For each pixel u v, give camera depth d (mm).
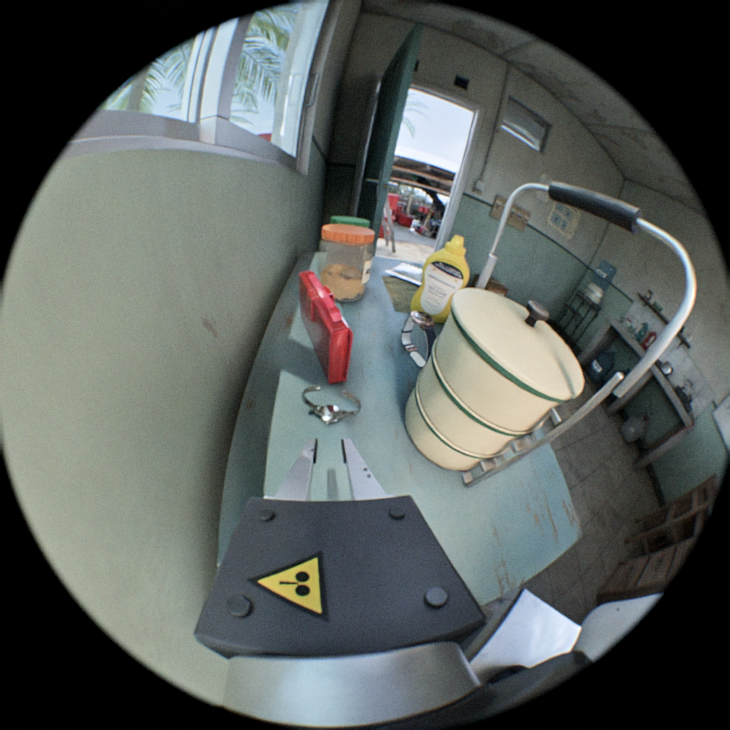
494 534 171
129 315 79
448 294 399
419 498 200
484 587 126
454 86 604
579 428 1221
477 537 169
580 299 2074
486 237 1696
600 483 852
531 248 1746
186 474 135
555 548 145
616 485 817
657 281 805
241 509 161
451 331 163
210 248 164
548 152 889
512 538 165
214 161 112
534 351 123
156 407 109
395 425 263
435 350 197
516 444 150
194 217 122
